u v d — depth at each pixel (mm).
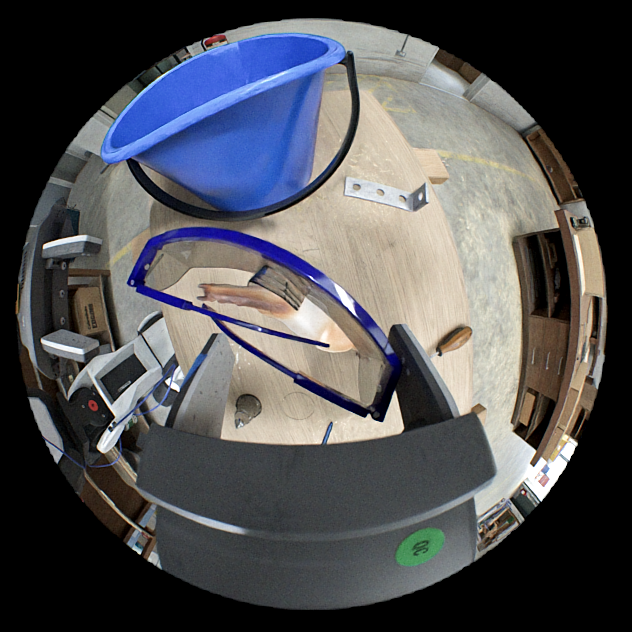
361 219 323
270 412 360
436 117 875
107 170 898
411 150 303
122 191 950
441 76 698
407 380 77
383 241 327
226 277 334
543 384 736
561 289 638
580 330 332
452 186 960
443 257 328
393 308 339
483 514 1557
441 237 324
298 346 346
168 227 323
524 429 946
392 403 358
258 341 346
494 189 941
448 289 335
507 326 1057
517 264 993
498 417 1145
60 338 50
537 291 905
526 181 888
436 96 818
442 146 920
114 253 1010
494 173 919
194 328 344
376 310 339
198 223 324
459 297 336
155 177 308
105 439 211
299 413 360
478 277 1024
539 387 783
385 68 677
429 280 333
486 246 1000
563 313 587
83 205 931
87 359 61
